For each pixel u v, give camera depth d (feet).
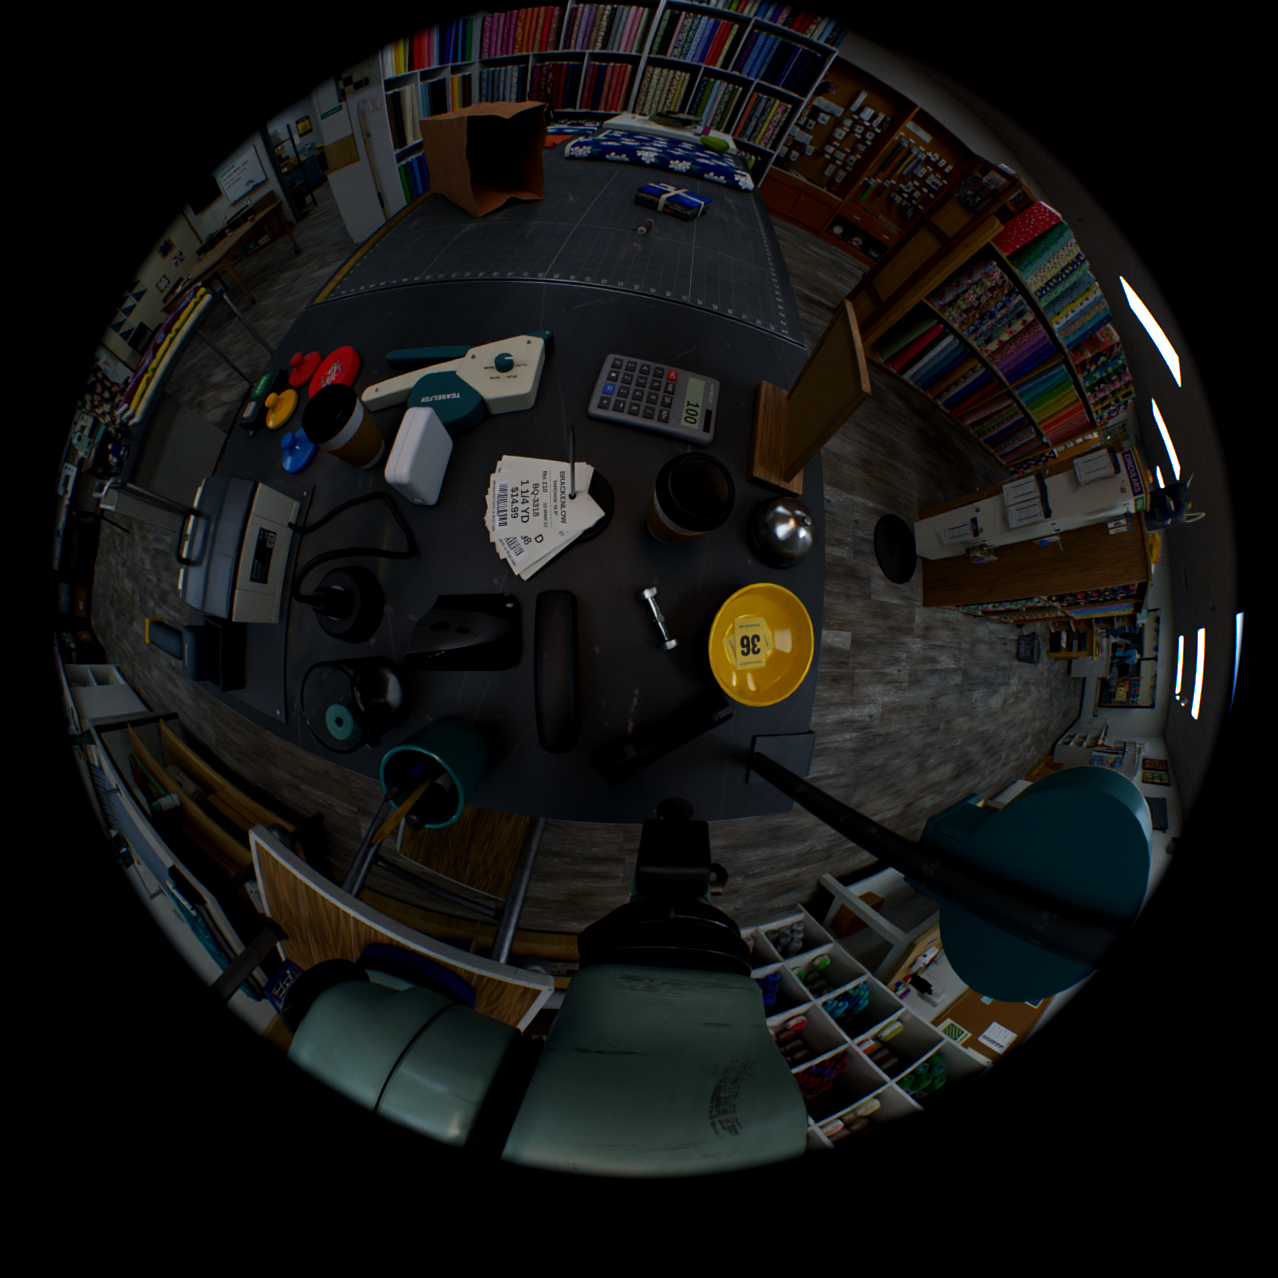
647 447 1.200
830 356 0.863
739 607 1.155
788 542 1.111
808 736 1.179
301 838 2.226
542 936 3.135
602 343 1.224
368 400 0.915
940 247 2.427
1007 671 6.051
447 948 0.682
